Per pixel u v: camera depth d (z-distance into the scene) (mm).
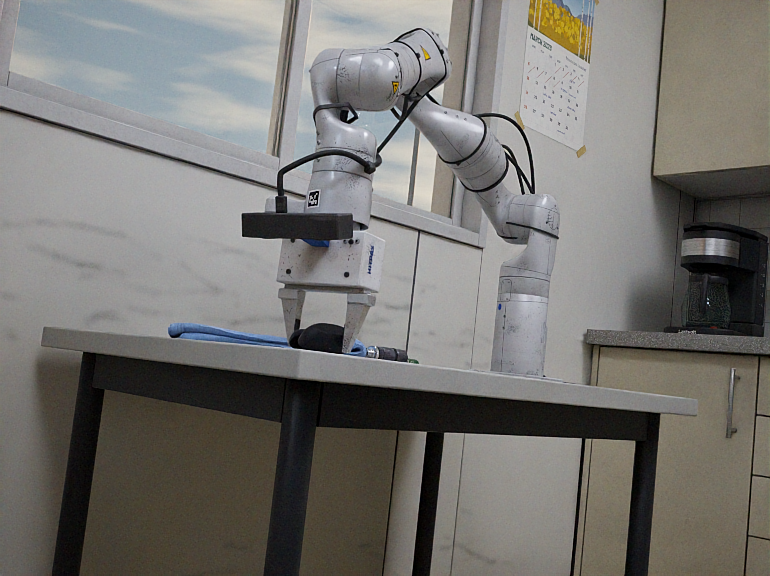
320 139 957
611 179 2478
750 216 2714
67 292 1321
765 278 2432
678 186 2720
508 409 1167
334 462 1719
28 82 1297
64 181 1316
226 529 1534
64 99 1338
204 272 1498
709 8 2579
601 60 2435
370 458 1791
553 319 2270
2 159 1249
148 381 1126
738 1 2517
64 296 1318
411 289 1877
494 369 1520
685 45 2617
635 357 2298
